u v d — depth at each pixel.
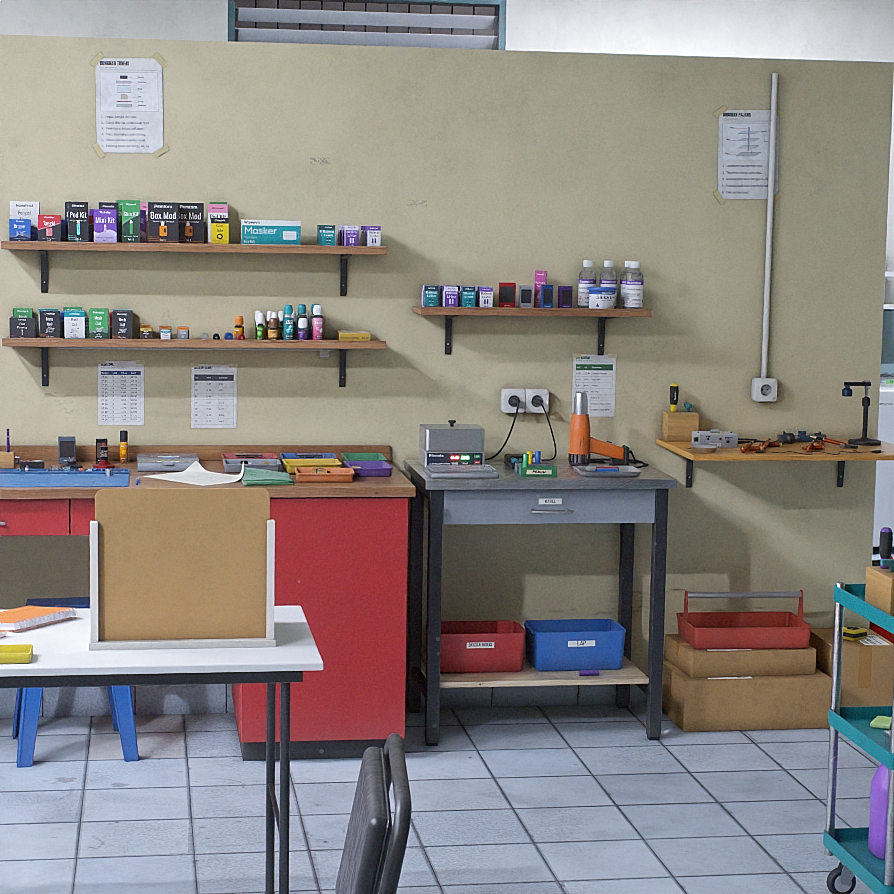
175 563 4.141
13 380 6.179
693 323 6.501
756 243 6.501
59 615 4.391
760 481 6.605
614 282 6.374
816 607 6.692
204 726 6.240
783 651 6.342
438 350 6.379
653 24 9.839
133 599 4.137
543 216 6.379
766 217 6.496
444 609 6.489
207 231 6.216
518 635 6.186
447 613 6.492
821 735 6.260
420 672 6.351
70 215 5.980
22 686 3.982
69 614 4.417
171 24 9.473
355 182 6.270
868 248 6.564
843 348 6.593
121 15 9.431
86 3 9.399
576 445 6.296
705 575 6.616
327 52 6.206
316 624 5.777
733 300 6.513
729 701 6.281
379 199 6.289
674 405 6.462
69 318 6.012
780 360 6.564
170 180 6.179
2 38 6.047
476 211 6.342
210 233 6.115
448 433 6.161
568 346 6.445
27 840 5.080
